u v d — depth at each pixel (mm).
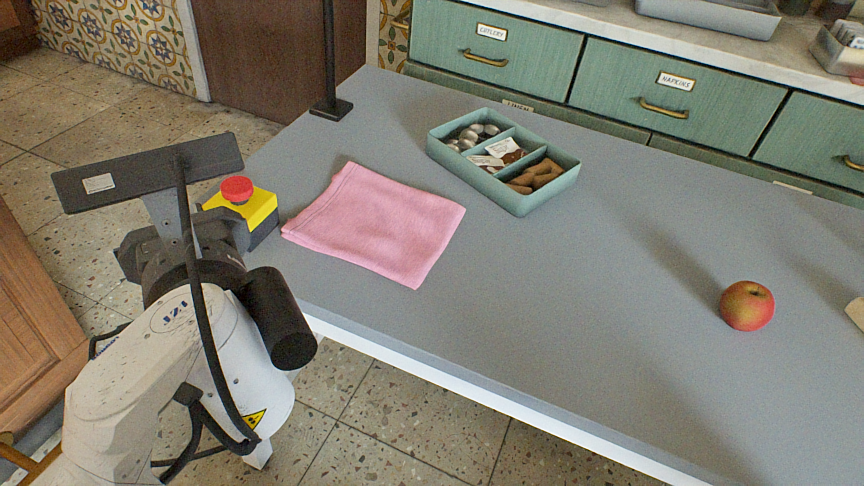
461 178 837
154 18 2132
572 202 828
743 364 629
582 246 755
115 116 2171
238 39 2040
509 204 780
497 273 700
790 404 594
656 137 1115
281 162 831
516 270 707
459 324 632
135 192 370
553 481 1246
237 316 360
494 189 790
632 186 876
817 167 1019
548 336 632
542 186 816
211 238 458
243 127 2201
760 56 956
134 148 2026
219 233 488
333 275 669
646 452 550
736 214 848
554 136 968
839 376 629
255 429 380
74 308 1468
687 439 550
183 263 414
